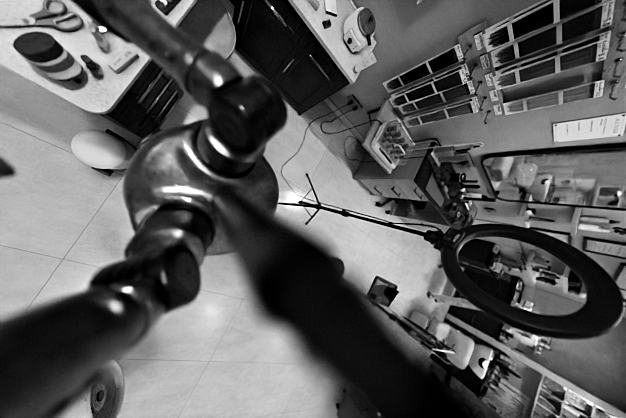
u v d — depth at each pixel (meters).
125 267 0.274
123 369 1.334
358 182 2.268
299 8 0.876
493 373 3.707
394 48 1.139
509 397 3.517
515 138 1.279
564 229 1.869
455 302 3.310
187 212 0.414
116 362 1.250
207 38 0.932
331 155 2.002
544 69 0.846
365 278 2.609
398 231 2.859
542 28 0.750
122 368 1.330
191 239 0.371
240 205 0.212
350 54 1.060
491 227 0.651
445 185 1.783
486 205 2.139
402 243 2.965
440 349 1.179
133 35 0.298
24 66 0.515
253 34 1.160
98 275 0.268
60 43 0.540
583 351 3.225
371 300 0.063
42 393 0.132
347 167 2.143
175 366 1.508
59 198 1.064
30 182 1.004
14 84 0.934
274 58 1.246
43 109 0.991
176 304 0.283
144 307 0.229
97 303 0.194
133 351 1.349
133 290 0.225
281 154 1.710
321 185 1.991
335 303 0.062
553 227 1.922
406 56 1.147
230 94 0.284
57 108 1.014
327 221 2.106
